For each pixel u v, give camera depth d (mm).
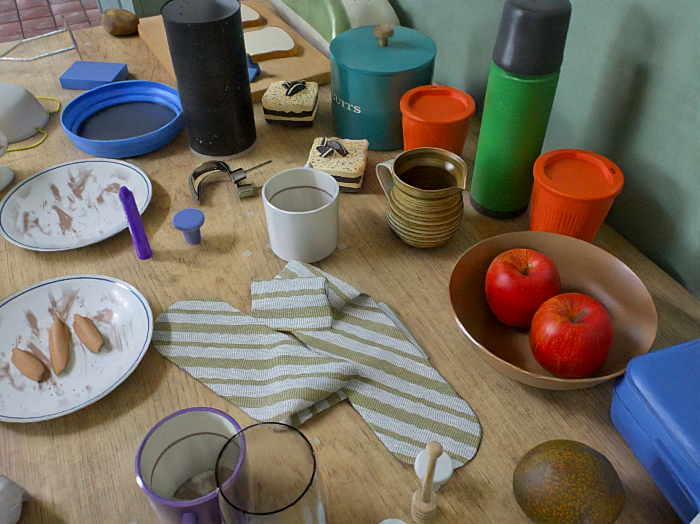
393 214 724
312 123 947
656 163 714
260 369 621
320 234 707
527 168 740
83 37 1196
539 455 481
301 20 1156
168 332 656
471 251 657
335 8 1047
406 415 582
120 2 1641
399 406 589
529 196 787
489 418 583
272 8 1297
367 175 865
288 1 1182
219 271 727
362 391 599
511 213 784
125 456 556
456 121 768
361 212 806
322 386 585
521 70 654
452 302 602
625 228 790
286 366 610
